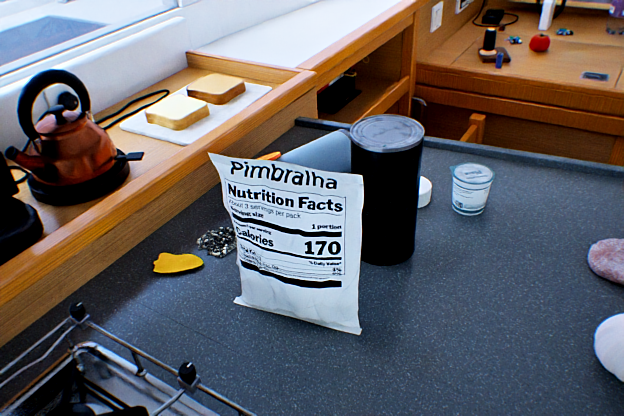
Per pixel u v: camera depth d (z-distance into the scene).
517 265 0.780
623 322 0.592
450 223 0.871
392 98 1.694
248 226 0.654
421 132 0.710
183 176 0.921
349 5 1.707
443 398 0.611
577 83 1.604
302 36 1.489
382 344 0.680
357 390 0.628
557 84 1.570
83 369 0.672
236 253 0.847
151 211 0.890
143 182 0.862
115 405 0.626
